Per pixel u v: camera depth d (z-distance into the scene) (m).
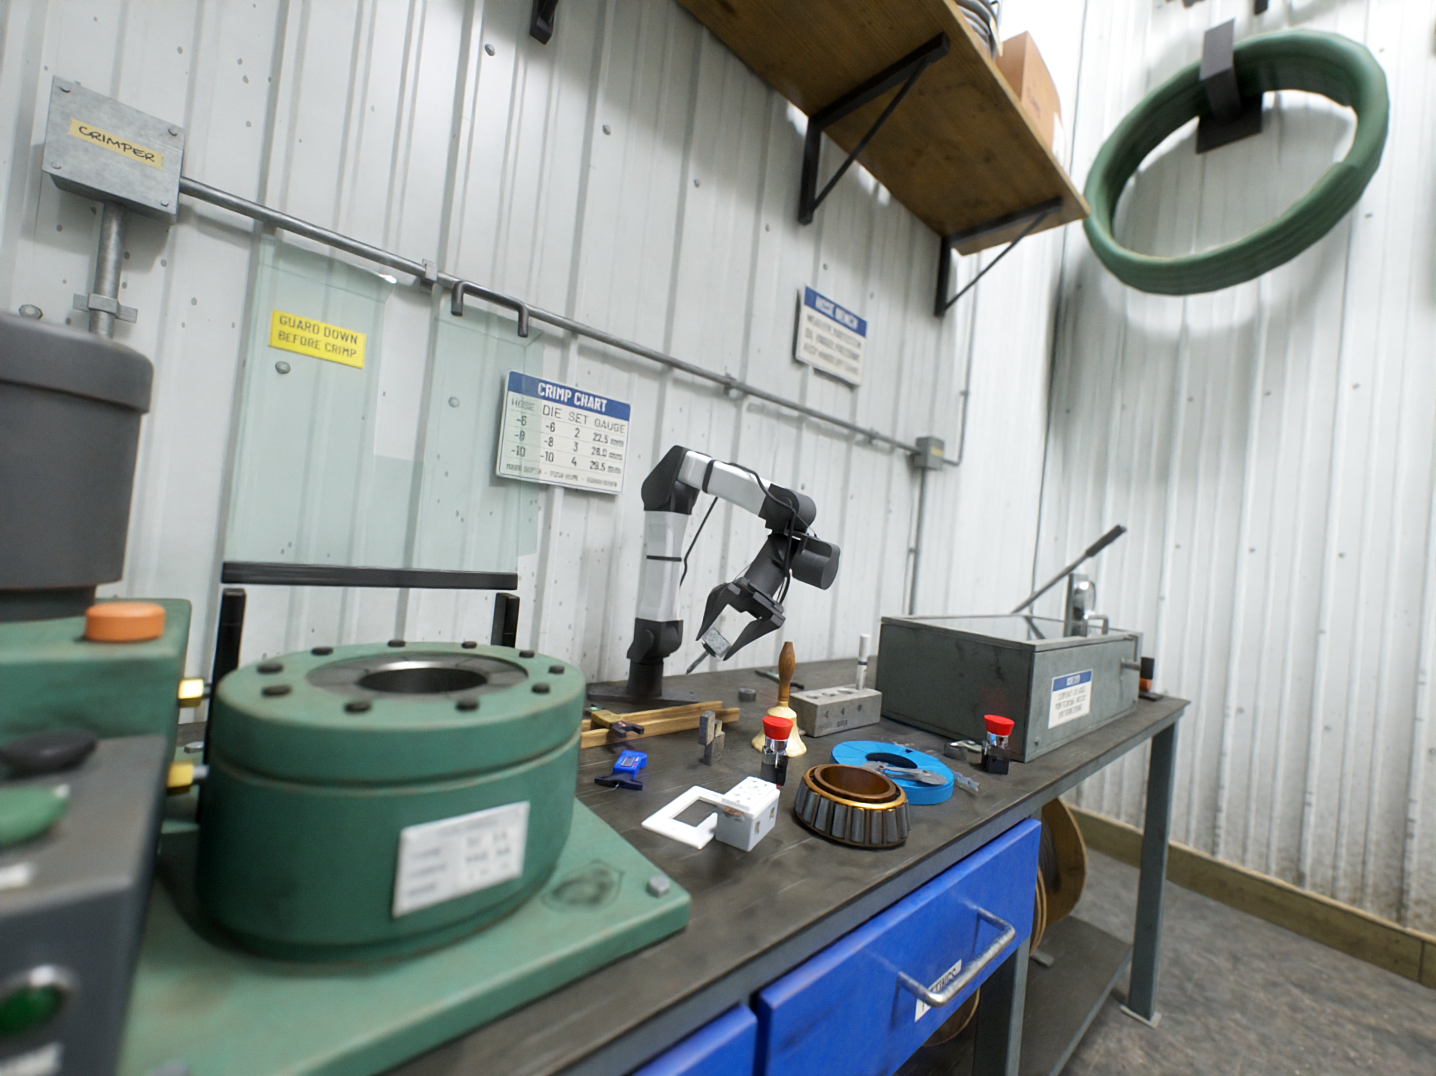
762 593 0.827
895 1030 0.556
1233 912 2.079
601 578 1.155
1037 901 1.170
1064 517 2.665
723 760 0.779
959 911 0.639
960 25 1.167
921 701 1.026
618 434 1.138
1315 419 2.078
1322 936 1.940
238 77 0.752
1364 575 1.954
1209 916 2.037
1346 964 1.843
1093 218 2.375
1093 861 2.352
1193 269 2.107
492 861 0.362
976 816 0.684
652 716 0.897
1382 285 1.982
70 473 0.412
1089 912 1.986
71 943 0.224
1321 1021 1.579
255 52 0.762
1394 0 2.022
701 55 1.228
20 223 0.637
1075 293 2.695
